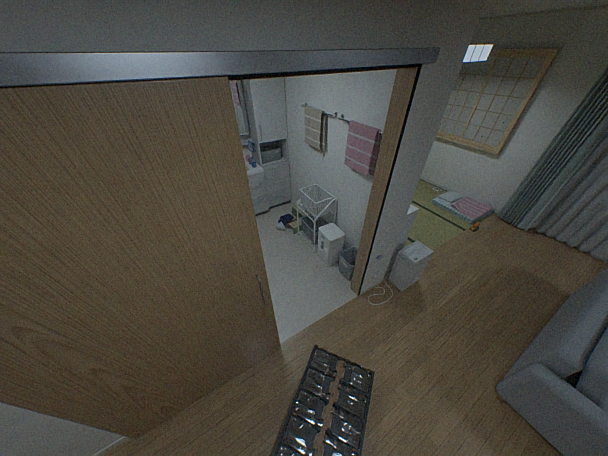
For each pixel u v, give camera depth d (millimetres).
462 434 1539
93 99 546
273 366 1868
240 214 958
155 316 1022
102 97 552
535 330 2093
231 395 1716
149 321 1019
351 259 2678
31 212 602
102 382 1075
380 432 1547
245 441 1517
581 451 1281
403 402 1675
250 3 634
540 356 1431
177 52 568
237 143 785
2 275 644
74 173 603
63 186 606
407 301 2334
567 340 1367
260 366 1869
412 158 1494
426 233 3181
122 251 783
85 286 783
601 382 1208
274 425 1579
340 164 2294
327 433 1482
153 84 588
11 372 815
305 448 1391
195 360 1382
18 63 456
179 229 849
